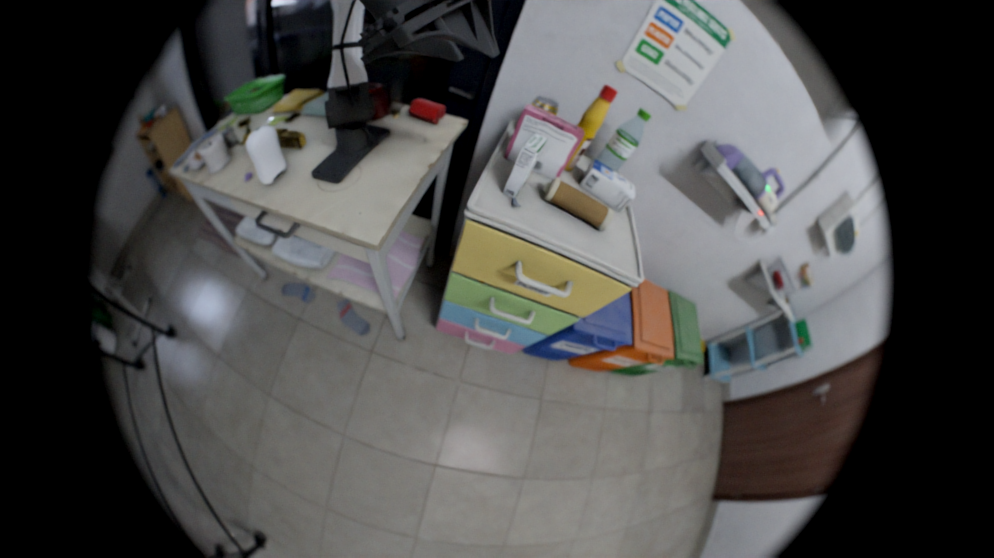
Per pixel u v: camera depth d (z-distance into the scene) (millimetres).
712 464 992
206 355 596
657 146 517
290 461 575
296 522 419
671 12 186
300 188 321
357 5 157
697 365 1396
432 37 128
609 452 952
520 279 423
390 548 504
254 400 634
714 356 1341
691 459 996
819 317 583
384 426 797
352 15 166
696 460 996
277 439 600
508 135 521
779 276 568
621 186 442
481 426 902
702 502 806
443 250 1256
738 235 625
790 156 273
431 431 841
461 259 482
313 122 412
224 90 875
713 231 670
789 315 618
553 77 452
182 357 506
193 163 227
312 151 367
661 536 664
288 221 363
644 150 545
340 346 893
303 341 844
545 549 625
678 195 621
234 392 601
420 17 100
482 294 590
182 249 706
